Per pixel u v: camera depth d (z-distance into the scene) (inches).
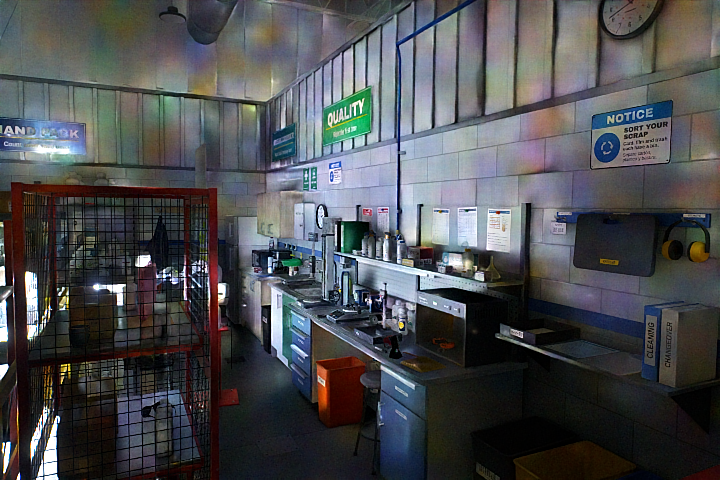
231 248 301.40
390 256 155.96
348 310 158.38
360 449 147.16
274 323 232.07
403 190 168.51
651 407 90.20
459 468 111.11
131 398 113.32
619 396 96.01
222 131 316.10
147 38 294.10
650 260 86.30
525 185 117.50
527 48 117.82
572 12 105.97
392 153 174.94
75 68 278.93
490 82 129.79
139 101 294.23
